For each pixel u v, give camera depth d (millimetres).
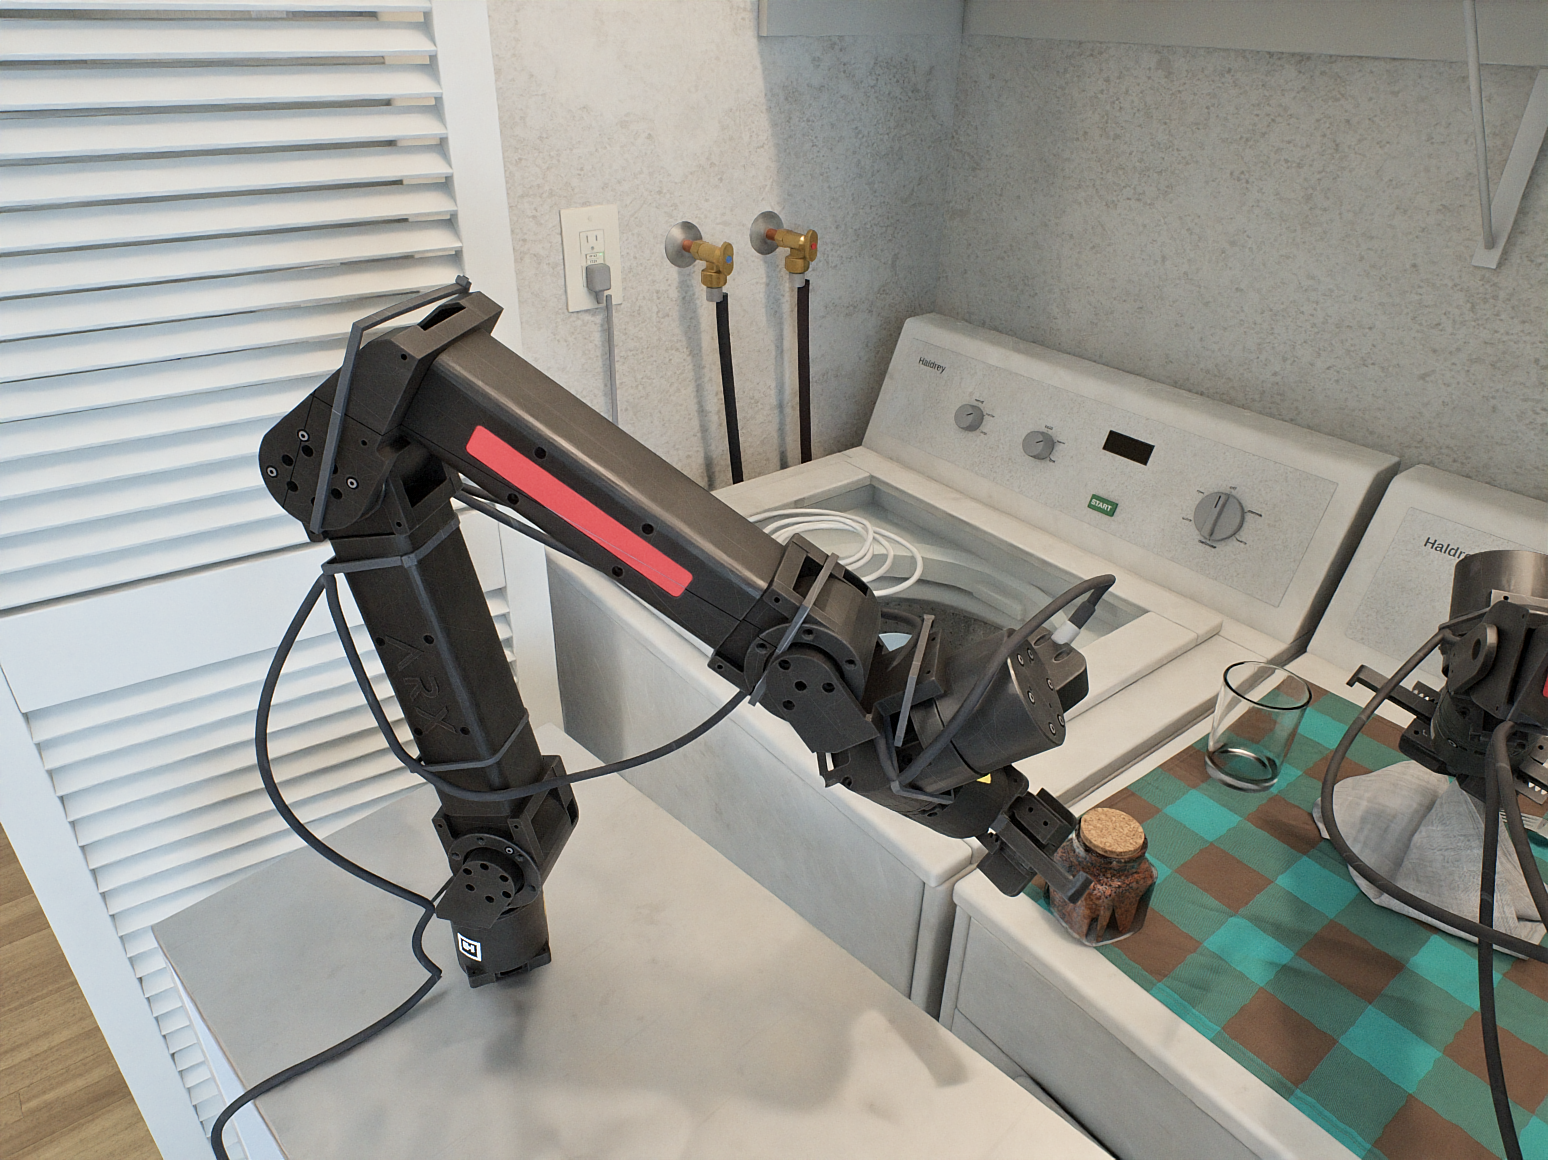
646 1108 595
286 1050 624
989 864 595
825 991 667
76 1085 1613
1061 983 730
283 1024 639
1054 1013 752
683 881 747
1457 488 1012
